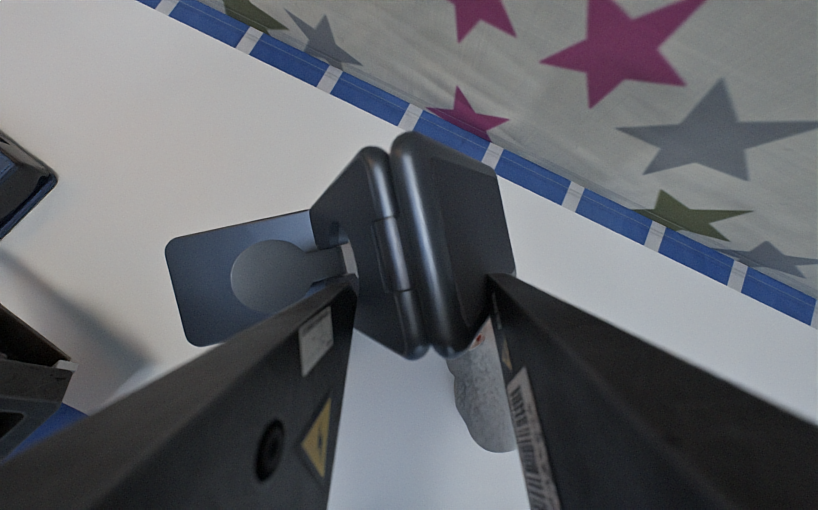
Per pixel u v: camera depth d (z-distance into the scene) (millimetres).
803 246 167
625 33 108
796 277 197
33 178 176
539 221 203
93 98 196
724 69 104
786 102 105
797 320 204
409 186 66
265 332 55
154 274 182
